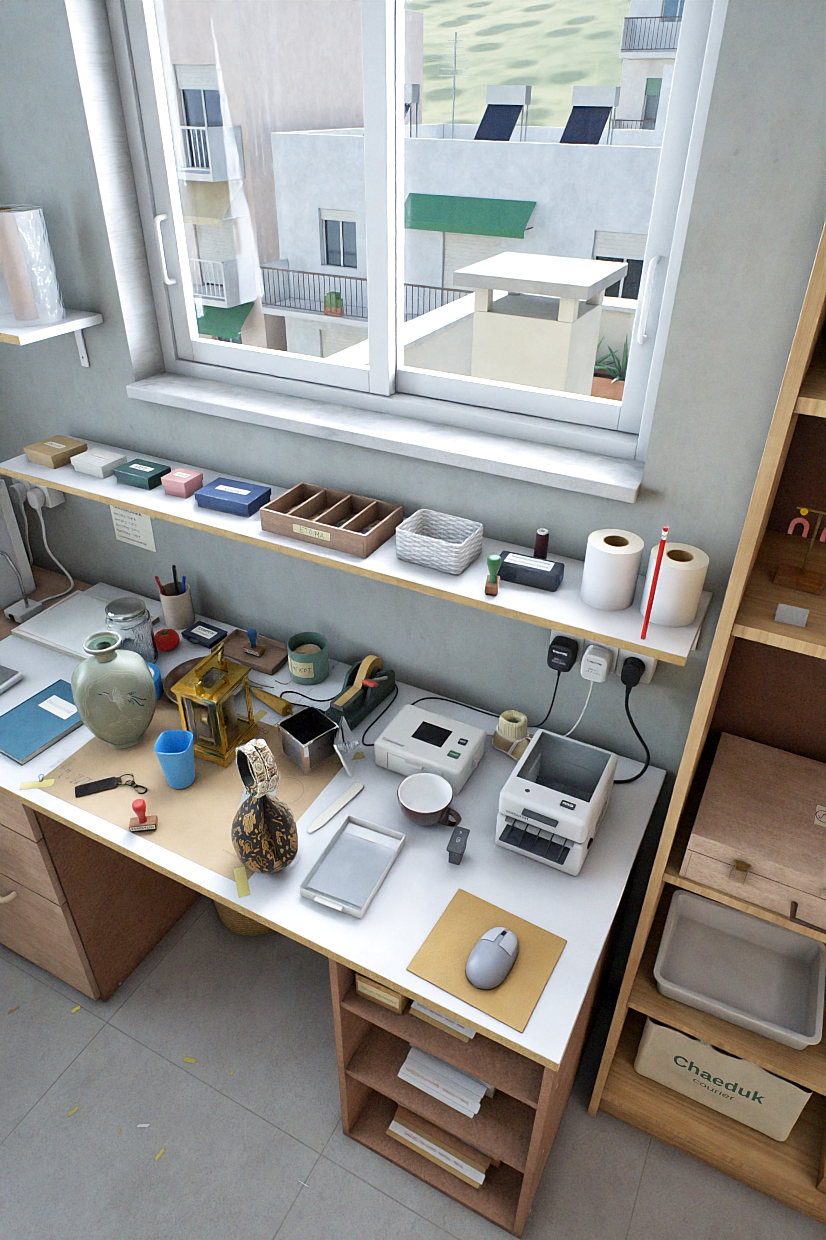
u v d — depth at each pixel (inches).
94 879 69.37
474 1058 52.07
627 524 53.16
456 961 47.33
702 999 55.85
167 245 64.11
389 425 59.58
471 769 59.85
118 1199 62.19
